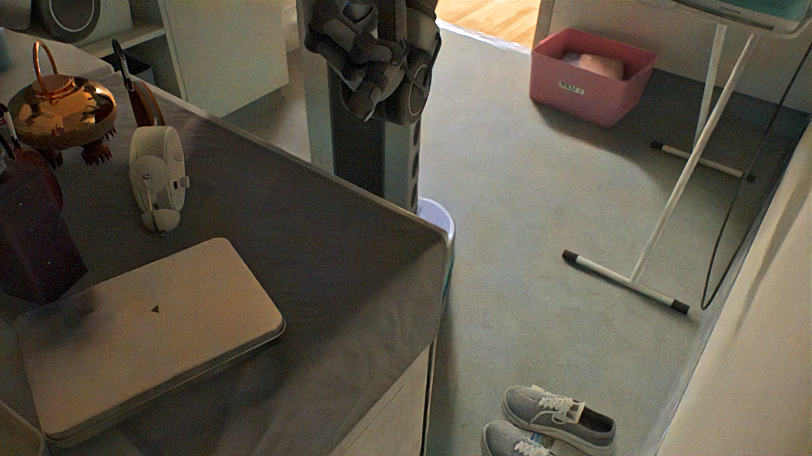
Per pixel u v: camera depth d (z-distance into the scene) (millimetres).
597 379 1507
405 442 827
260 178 699
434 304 675
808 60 2231
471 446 1362
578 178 2156
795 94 2316
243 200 667
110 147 740
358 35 412
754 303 846
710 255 1863
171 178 601
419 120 1383
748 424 450
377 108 773
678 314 1677
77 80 691
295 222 641
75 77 696
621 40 2616
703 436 667
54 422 429
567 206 2033
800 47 2225
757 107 2420
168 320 502
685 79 2532
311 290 567
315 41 431
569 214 2000
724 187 2134
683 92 2568
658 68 2582
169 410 467
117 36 1831
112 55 2090
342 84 773
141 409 461
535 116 2480
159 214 597
